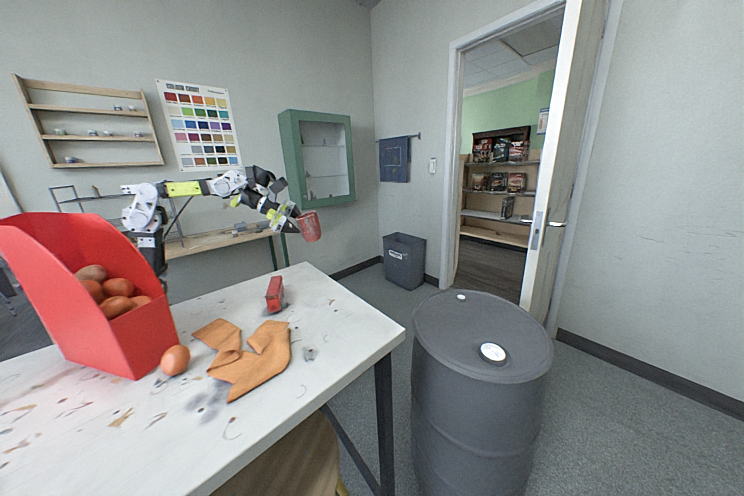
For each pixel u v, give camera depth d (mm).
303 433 602
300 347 522
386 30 2330
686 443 1085
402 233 2726
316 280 825
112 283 483
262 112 1940
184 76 1585
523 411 655
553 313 1704
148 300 496
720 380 1191
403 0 2115
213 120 1731
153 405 408
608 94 1278
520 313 868
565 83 752
